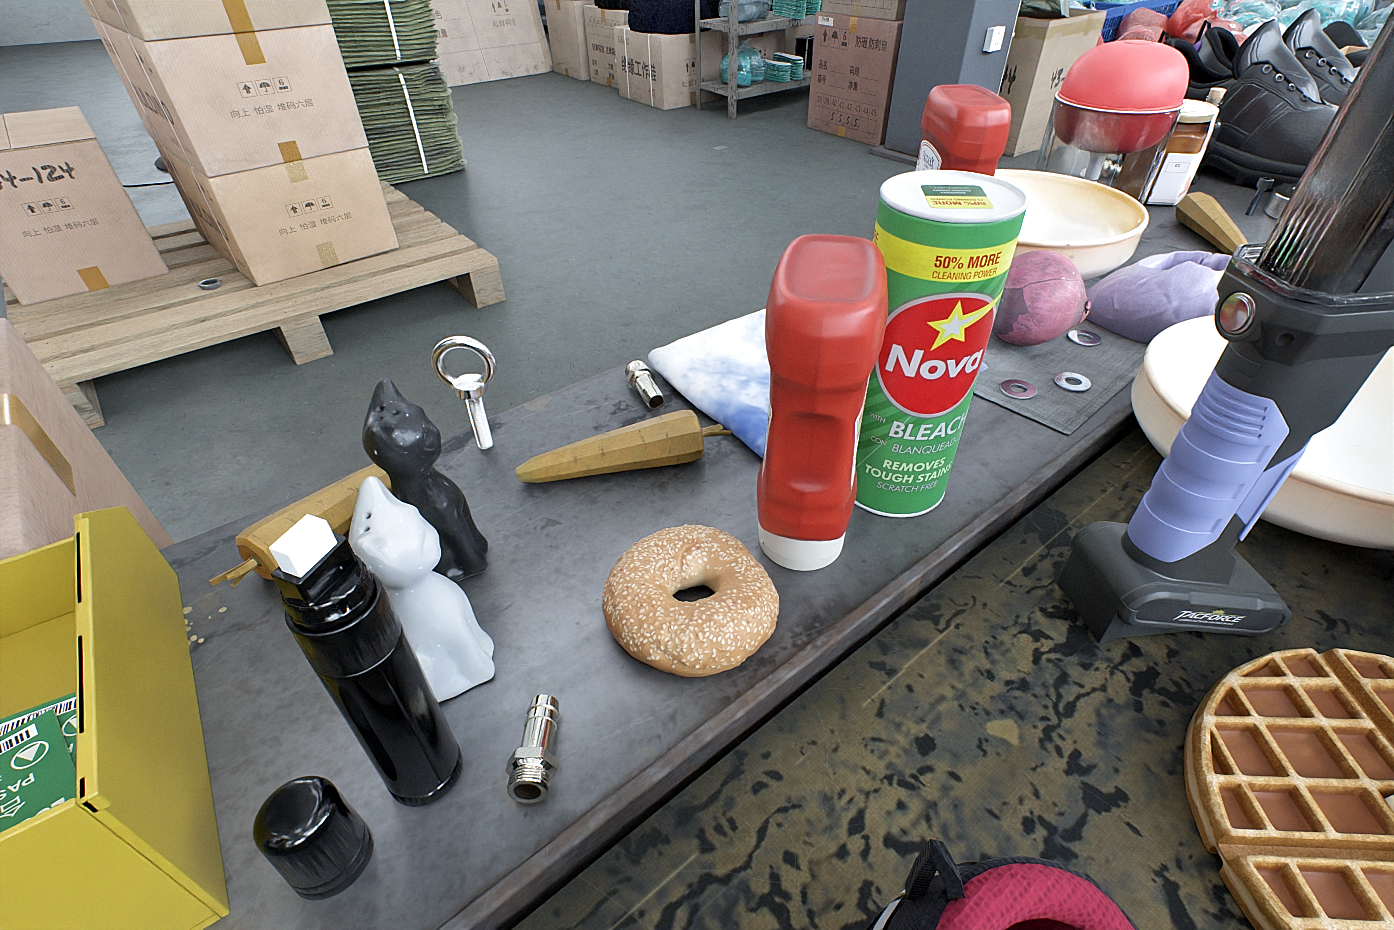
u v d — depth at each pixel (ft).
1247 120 2.702
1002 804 0.931
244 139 6.142
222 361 6.592
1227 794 0.903
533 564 1.267
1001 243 1.016
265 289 6.699
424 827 0.914
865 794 0.941
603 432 1.576
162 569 1.184
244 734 1.018
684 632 1.044
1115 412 1.618
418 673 0.827
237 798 0.947
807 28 15.440
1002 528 1.356
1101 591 1.104
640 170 11.013
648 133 12.671
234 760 0.988
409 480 1.093
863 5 11.119
